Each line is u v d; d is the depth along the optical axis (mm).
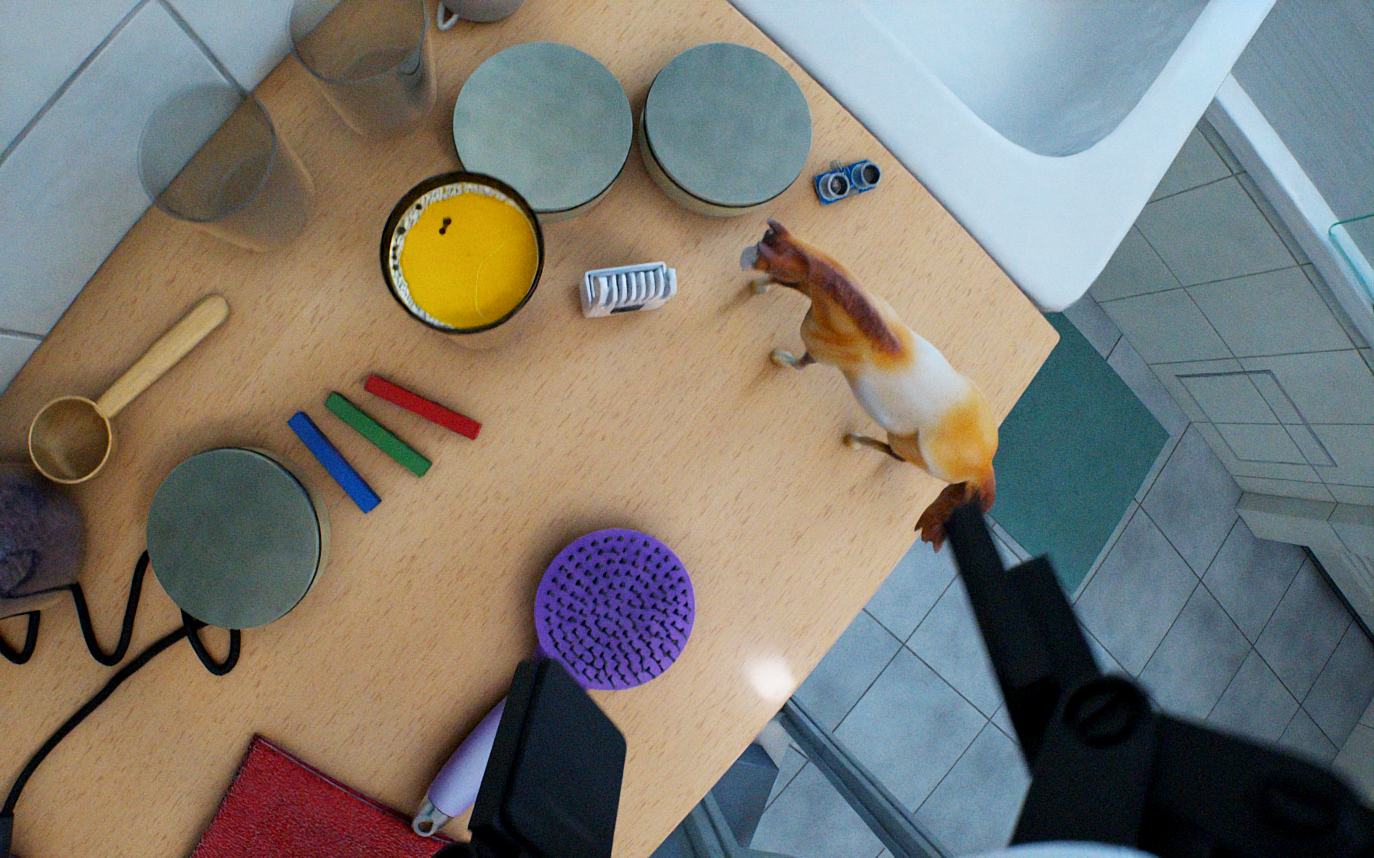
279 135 426
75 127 315
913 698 1462
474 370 450
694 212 469
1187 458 1565
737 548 480
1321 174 1413
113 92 321
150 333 417
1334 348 1077
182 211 417
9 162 294
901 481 498
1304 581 1654
